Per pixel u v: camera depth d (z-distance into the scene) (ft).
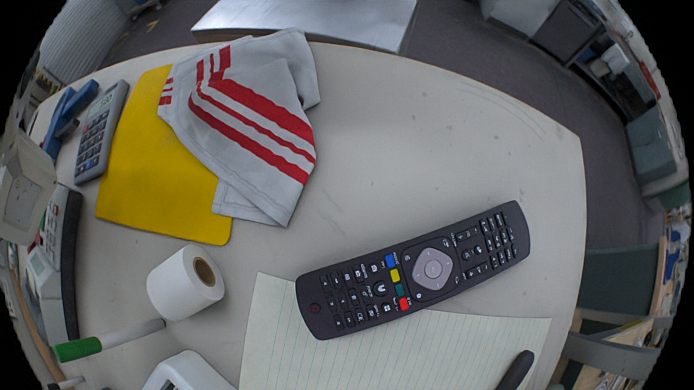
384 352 0.564
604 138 3.952
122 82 0.651
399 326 0.576
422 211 0.624
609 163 3.823
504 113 0.677
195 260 0.510
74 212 0.572
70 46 2.306
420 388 0.543
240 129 0.590
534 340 0.554
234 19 0.804
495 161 0.648
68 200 0.529
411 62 0.703
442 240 0.539
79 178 0.604
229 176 0.623
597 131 3.974
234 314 0.582
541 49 4.383
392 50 0.757
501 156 0.651
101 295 0.575
